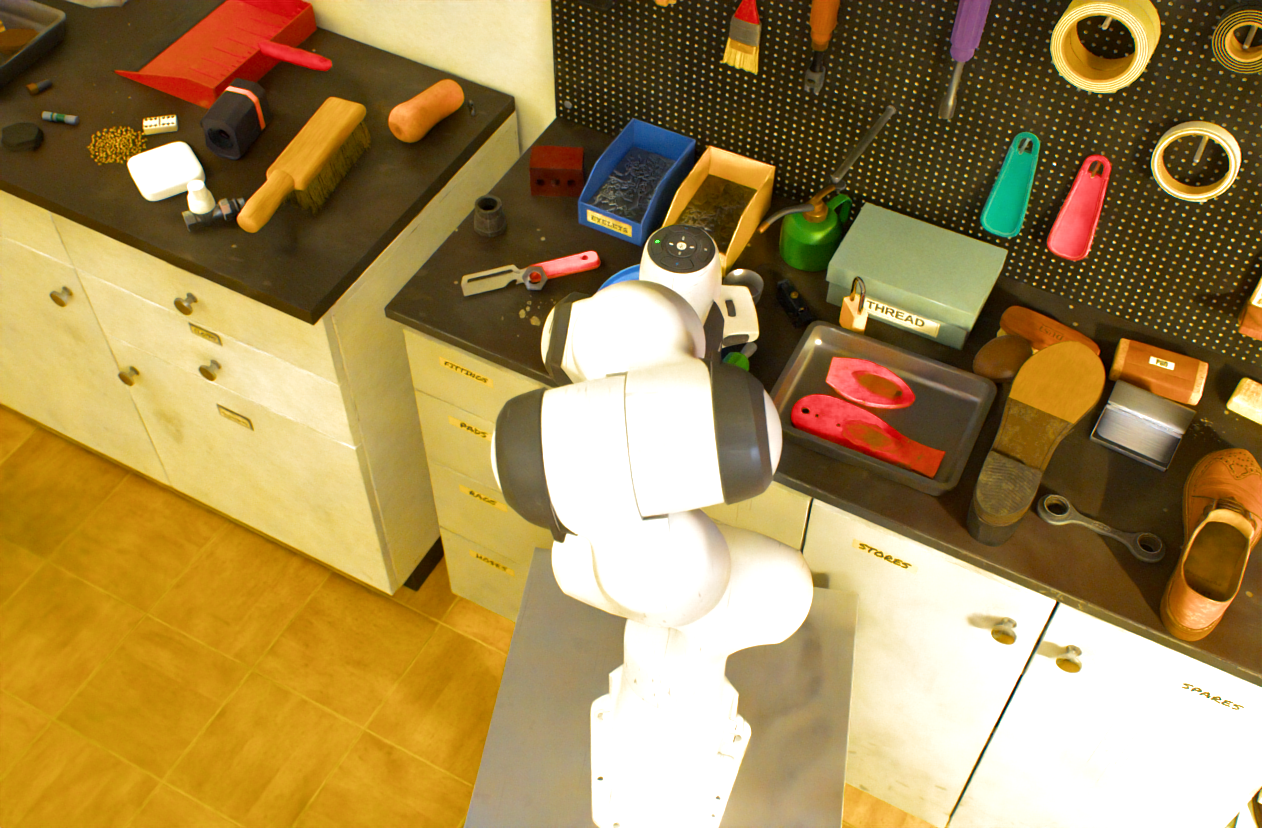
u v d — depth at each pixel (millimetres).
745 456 988
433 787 2290
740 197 1918
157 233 1901
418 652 2449
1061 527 1609
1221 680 1533
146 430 2433
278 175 1862
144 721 2360
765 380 1745
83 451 2721
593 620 1683
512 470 1004
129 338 2189
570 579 1310
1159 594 1553
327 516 2313
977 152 1737
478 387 1854
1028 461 1573
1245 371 1763
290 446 2186
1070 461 1670
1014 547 1591
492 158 2110
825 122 1821
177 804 2267
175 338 2108
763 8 1738
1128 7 1455
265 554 2574
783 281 1835
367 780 2297
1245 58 1449
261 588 2528
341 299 1869
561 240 1900
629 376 1027
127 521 2618
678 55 1865
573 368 1219
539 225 1919
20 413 2779
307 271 1858
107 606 2501
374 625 2482
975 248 1792
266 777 2298
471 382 1853
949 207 1823
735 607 1277
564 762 1567
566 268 1849
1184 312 1759
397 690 2402
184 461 2446
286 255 1876
